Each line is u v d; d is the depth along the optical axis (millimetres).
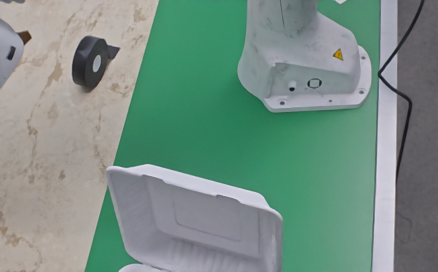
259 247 1131
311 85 1418
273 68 1380
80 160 1369
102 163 1364
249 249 1142
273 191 1325
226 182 1337
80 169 1357
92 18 1579
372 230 1276
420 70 2463
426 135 2310
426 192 2190
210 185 1029
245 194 1021
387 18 1570
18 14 1592
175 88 1464
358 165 1353
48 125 1416
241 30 1551
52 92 1463
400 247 2087
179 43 1533
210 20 1570
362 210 1299
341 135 1392
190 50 1521
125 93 1458
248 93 1454
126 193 1081
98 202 1316
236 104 1439
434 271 2042
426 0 2655
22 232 1283
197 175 1347
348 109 1427
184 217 1135
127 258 1253
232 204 1070
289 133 1397
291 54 1375
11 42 969
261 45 1380
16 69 1500
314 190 1324
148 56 1514
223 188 1027
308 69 1389
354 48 1425
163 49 1524
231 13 1581
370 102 1436
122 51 1522
